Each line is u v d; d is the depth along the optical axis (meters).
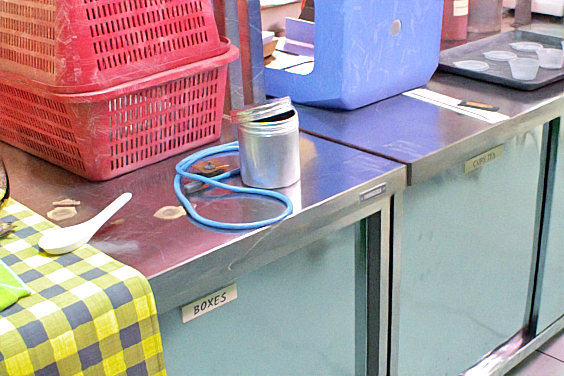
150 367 0.975
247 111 1.125
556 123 1.646
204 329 1.115
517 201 1.650
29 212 1.125
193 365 1.121
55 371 0.881
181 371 1.109
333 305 1.292
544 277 1.799
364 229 1.296
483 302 1.680
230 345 1.159
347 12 1.348
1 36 1.236
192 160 1.259
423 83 1.563
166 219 1.089
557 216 1.753
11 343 0.844
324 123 1.398
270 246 1.073
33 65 1.180
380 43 1.434
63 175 1.243
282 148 1.140
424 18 1.493
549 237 1.756
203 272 1.006
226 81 1.411
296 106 1.486
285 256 1.182
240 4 1.394
